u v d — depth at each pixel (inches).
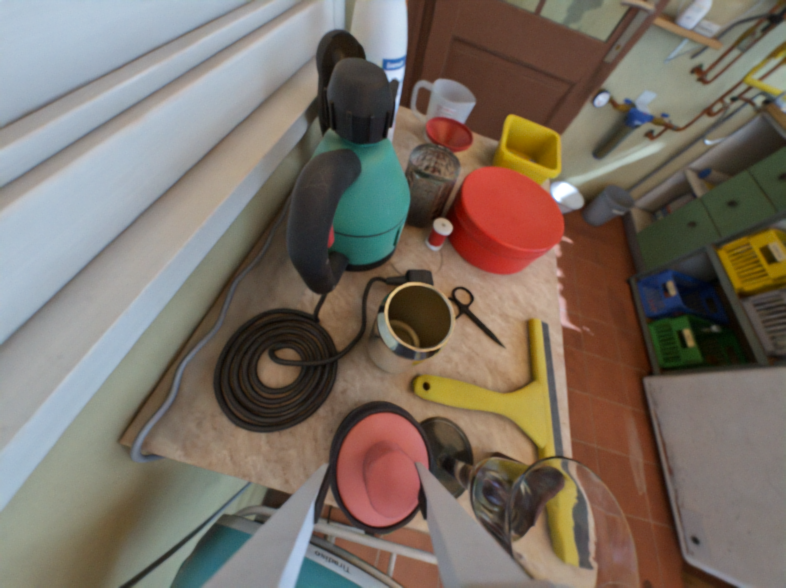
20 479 5.10
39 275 5.63
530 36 40.79
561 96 46.48
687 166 63.80
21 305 5.49
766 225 44.92
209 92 8.30
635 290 63.99
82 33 5.93
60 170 5.51
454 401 10.16
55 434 5.49
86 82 6.26
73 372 5.48
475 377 11.36
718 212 53.63
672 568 39.08
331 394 9.91
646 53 49.59
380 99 6.89
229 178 8.74
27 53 5.25
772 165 47.54
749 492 34.63
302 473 8.61
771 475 33.34
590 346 55.55
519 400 10.62
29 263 5.41
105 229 6.62
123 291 6.41
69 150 5.78
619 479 43.76
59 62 5.72
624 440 47.18
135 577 7.65
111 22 6.36
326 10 13.34
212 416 8.85
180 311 9.12
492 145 20.61
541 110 49.05
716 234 52.74
